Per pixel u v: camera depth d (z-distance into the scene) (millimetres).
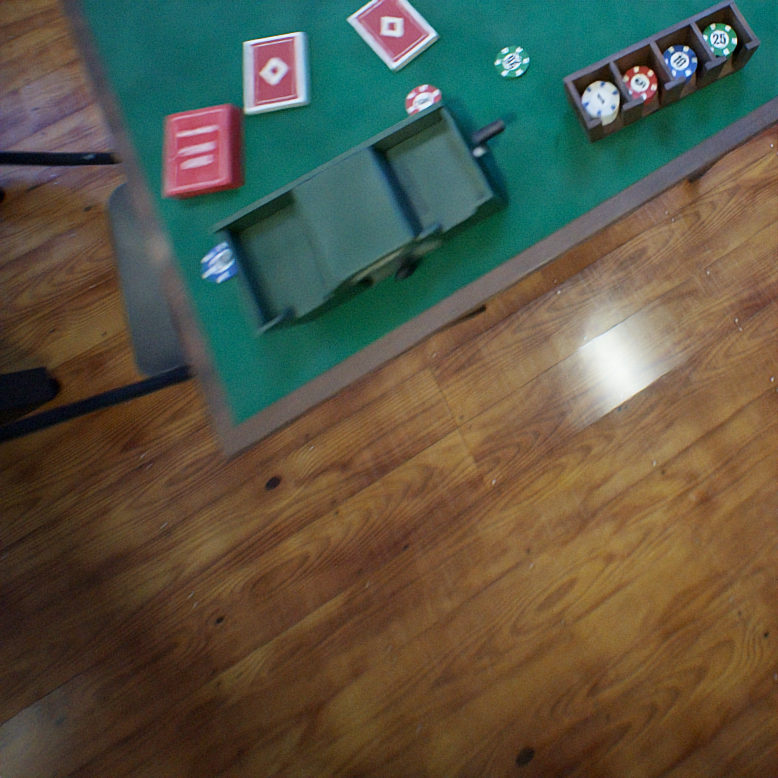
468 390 1099
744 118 481
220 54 500
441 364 1113
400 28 496
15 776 935
